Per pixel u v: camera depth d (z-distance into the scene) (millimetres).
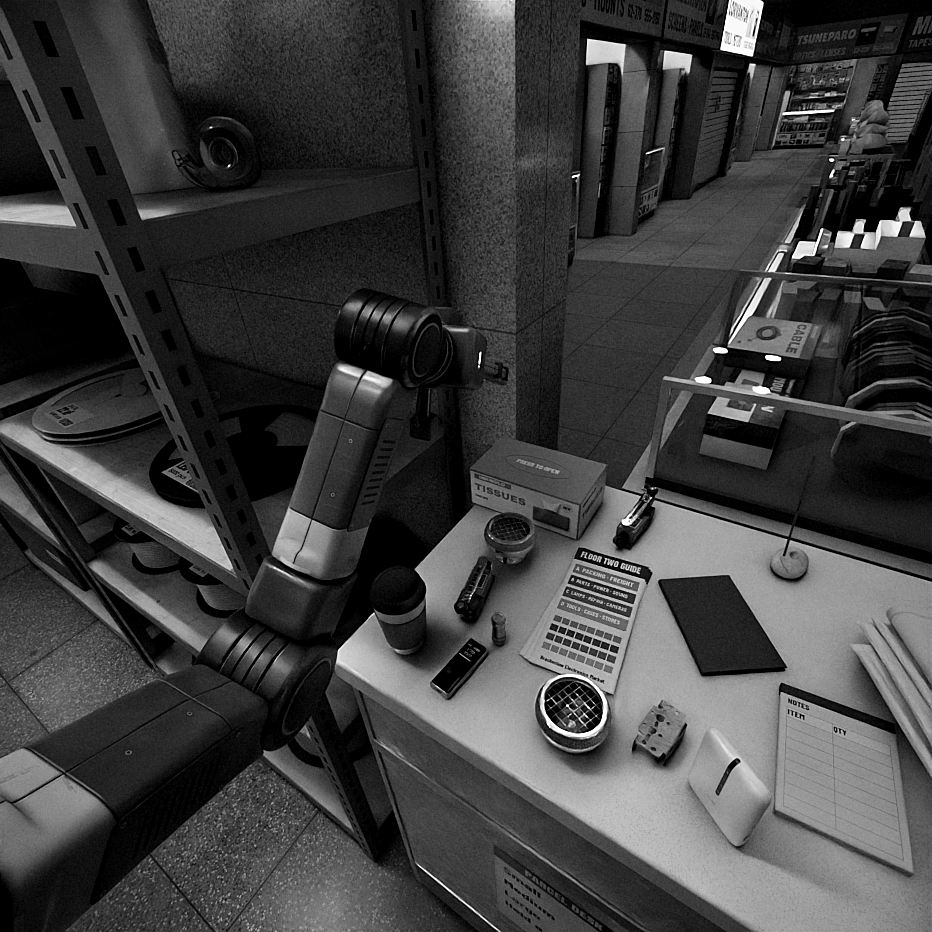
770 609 646
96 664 1752
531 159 721
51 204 629
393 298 406
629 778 495
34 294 1415
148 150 650
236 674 394
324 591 411
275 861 1244
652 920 545
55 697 1657
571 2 698
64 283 1703
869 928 396
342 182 614
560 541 773
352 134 805
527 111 679
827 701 536
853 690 553
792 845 443
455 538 794
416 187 721
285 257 1037
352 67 748
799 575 673
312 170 819
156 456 940
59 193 777
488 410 943
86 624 1902
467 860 824
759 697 553
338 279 985
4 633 1892
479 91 668
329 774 998
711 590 667
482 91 665
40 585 2089
